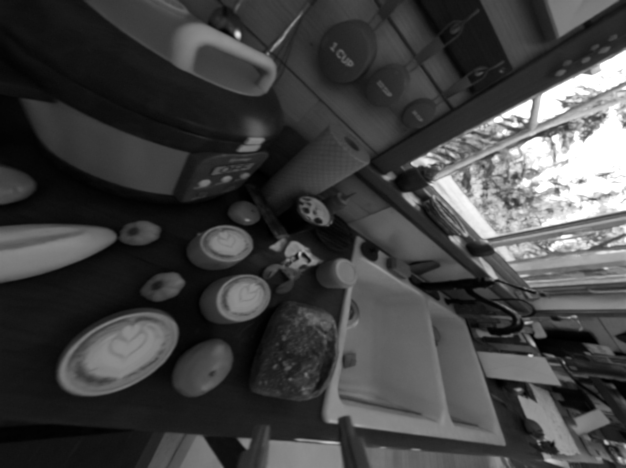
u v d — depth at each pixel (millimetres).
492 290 843
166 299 278
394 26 299
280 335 301
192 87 174
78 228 236
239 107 208
